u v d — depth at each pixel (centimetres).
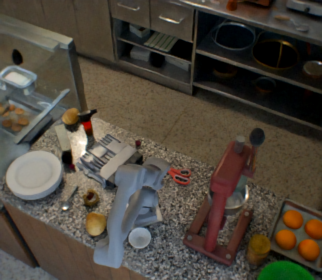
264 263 139.6
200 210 150.7
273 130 306.0
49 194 157.5
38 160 163.1
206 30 294.2
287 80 267.7
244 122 311.2
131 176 114.4
